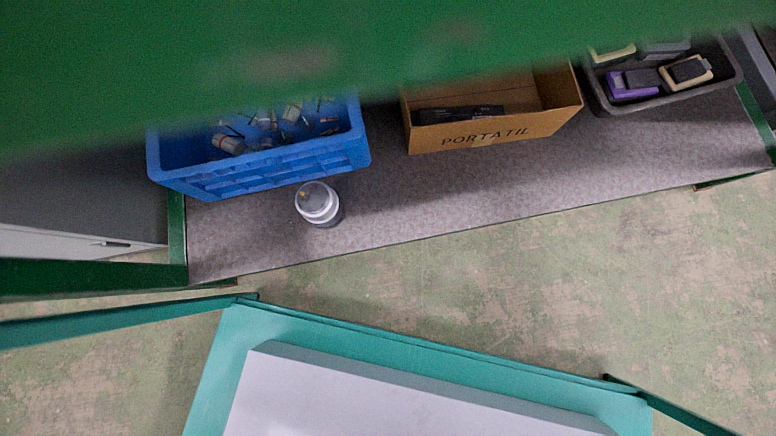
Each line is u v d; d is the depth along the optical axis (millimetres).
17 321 316
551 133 738
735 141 751
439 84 778
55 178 534
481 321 842
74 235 555
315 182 603
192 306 571
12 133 92
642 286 866
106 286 478
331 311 846
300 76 93
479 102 767
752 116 771
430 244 891
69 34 66
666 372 815
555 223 907
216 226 695
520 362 701
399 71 100
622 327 840
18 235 500
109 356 817
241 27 73
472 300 855
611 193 719
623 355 824
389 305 851
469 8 81
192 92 90
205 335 830
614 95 725
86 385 800
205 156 709
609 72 736
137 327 834
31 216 486
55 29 64
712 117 766
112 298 851
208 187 638
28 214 483
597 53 113
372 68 96
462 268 875
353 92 106
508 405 605
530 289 863
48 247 592
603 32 102
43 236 528
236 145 689
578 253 887
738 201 926
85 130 97
